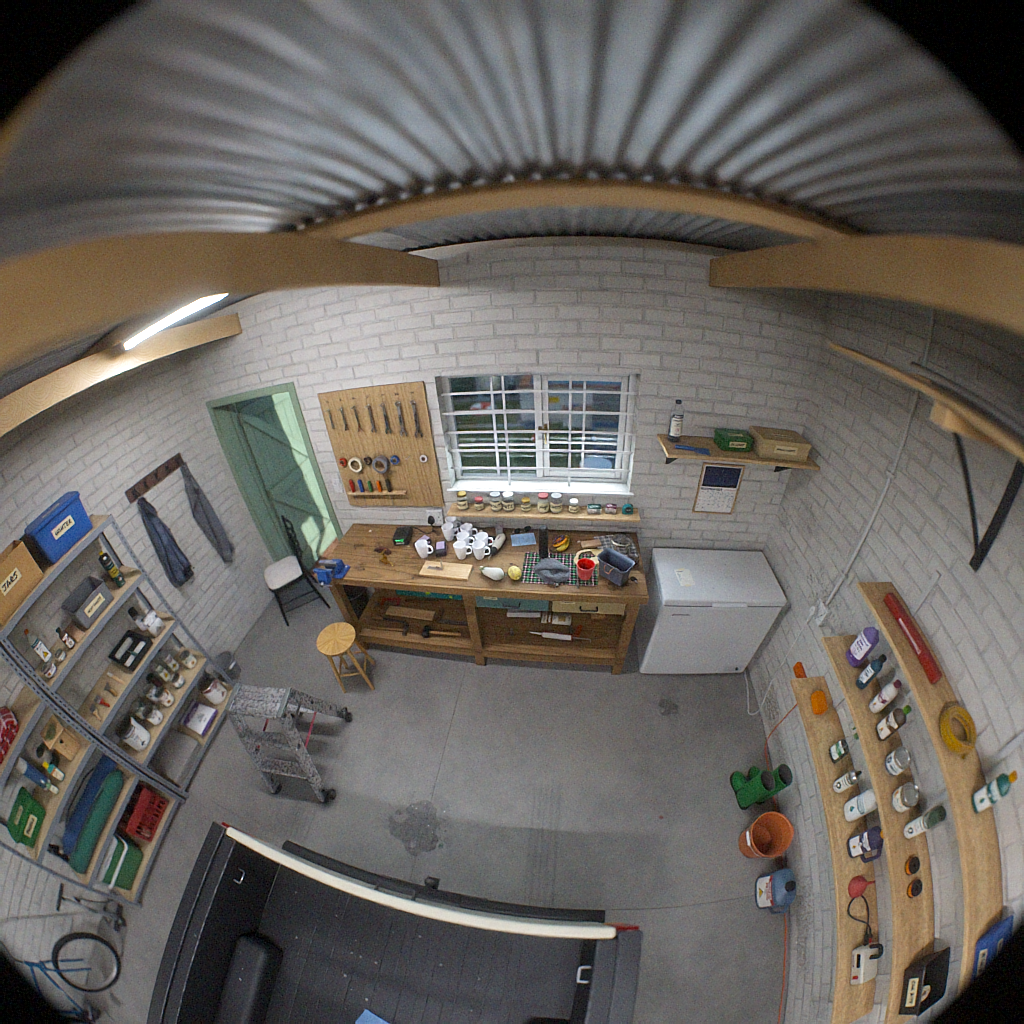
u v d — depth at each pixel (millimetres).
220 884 821
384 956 896
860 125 150
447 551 2554
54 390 858
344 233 866
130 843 1252
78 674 1397
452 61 233
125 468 1846
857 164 253
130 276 338
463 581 2305
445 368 2091
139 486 1973
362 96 280
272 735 1837
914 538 989
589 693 2559
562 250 1595
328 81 227
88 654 1507
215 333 1819
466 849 1745
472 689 2667
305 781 2068
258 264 626
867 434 1280
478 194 773
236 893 877
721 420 1985
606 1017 500
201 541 2631
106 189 206
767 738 1971
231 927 762
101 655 1614
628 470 2350
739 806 1706
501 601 2311
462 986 802
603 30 158
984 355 476
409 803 1985
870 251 454
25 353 205
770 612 2050
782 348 1637
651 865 1549
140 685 1914
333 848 1710
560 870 1607
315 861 1307
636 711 2395
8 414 631
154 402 2015
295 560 3264
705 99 271
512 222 1321
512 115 409
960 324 548
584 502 2498
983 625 568
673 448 1939
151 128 143
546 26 163
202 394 2382
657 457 2212
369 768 2176
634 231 1383
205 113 185
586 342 1878
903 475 1050
